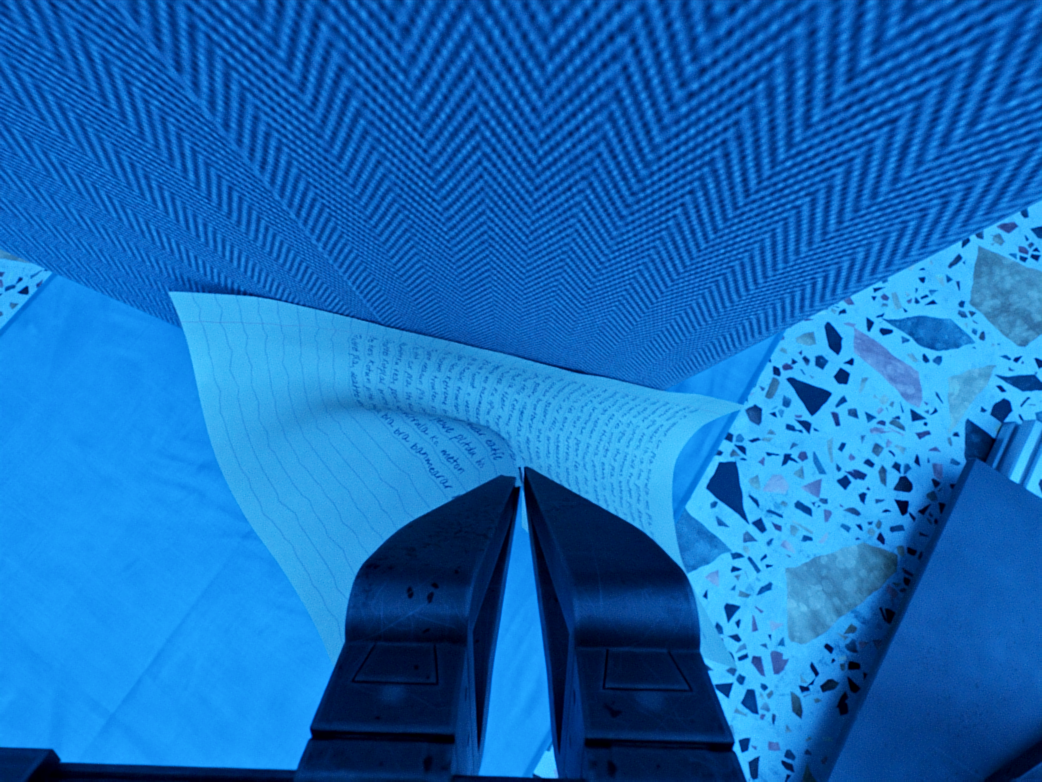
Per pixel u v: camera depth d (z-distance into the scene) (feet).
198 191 0.352
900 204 0.255
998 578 0.912
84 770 0.181
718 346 0.533
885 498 1.023
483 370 0.814
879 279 0.337
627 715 0.187
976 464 0.953
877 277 0.334
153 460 1.007
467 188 0.298
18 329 1.056
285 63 0.220
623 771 0.171
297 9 0.191
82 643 0.938
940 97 0.189
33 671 0.927
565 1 0.173
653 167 0.254
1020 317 1.107
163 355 1.050
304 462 0.610
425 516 0.306
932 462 1.039
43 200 0.405
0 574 0.959
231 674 0.932
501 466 0.440
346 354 0.748
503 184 0.289
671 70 0.195
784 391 1.063
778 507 1.015
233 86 0.239
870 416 1.056
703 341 0.523
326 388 0.745
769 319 0.436
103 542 0.974
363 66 0.215
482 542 0.268
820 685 0.950
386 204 0.332
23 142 0.319
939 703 0.869
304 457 0.614
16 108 0.283
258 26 0.202
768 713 0.939
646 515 0.970
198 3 0.195
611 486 0.962
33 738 0.905
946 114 0.196
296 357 0.719
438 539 0.269
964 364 1.083
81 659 0.933
